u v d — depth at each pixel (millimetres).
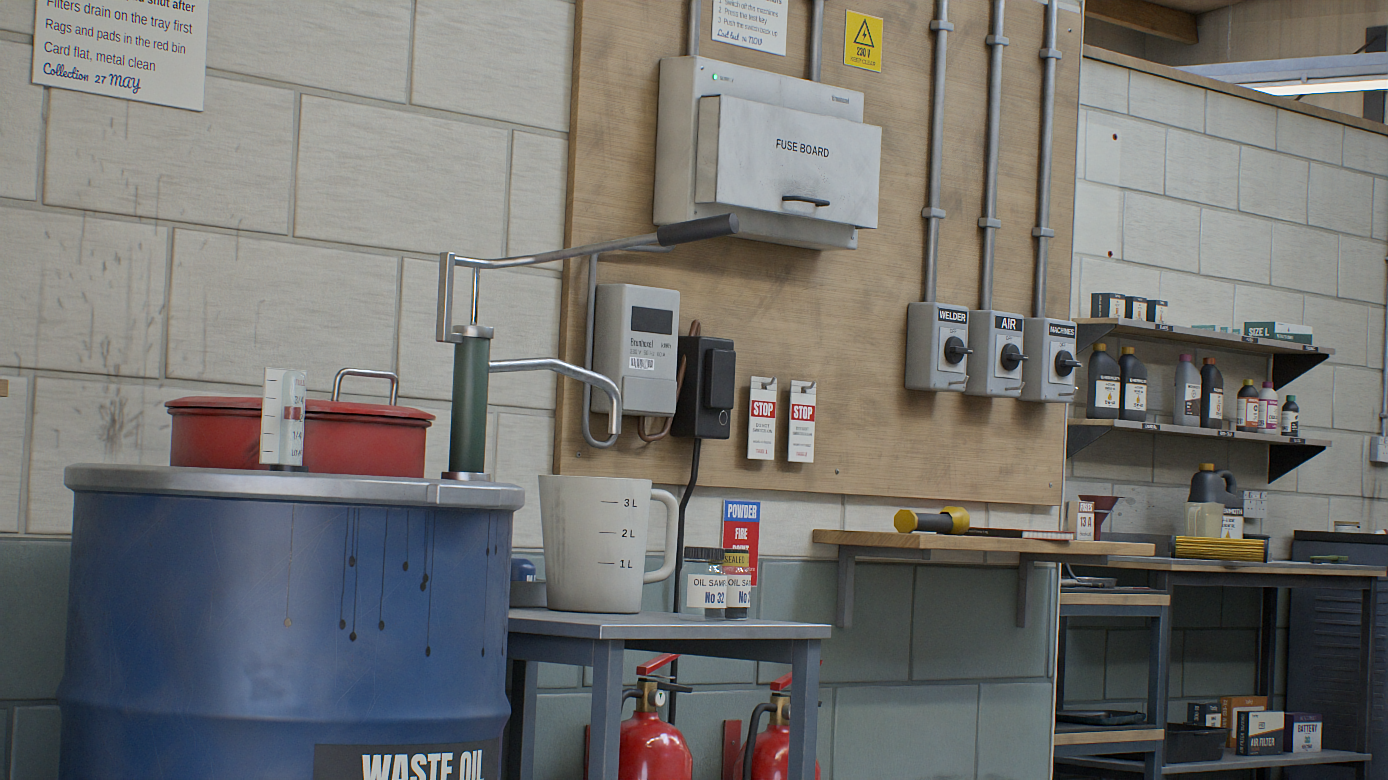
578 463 4857
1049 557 5787
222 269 4316
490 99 4726
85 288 4131
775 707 5094
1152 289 9344
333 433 3759
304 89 4436
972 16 5671
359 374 3817
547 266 4827
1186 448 9504
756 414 5164
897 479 5506
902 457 5517
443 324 3946
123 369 4181
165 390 4239
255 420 3751
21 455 4052
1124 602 8321
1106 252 9145
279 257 4397
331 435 3758
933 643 5627
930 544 5213
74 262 4116
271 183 4384
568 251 3980
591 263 4842
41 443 4077
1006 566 5812
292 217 4420
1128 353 8989
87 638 3733
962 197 5652
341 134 4488
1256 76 12058
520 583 4489
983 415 5709
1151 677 8479
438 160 4641
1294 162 10003
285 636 3620
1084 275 9055
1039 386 5751
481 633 3785
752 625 4255
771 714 5105
